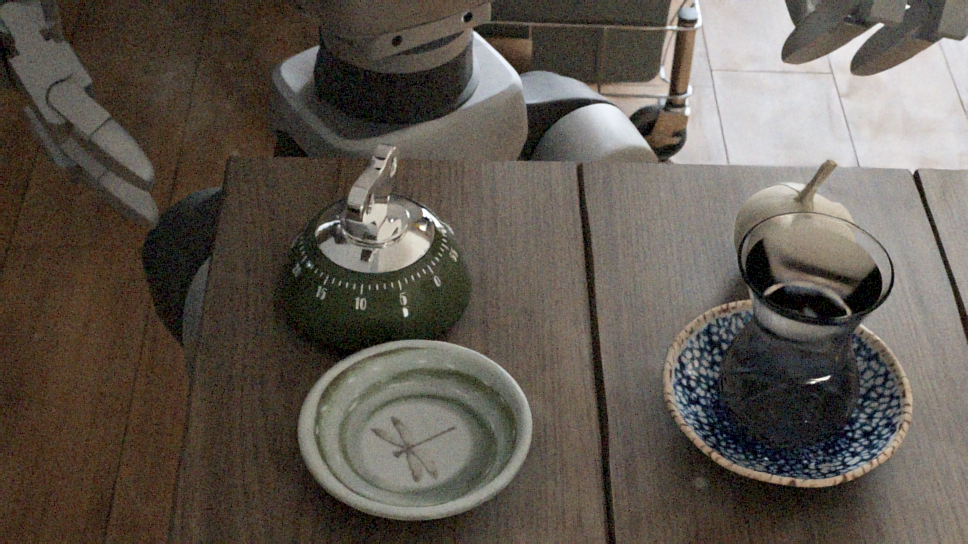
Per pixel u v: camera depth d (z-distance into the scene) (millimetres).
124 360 1750
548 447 673
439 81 873
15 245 1865
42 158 1981
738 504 660
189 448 655
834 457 672
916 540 655
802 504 663
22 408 1688
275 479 648
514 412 660
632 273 756
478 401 673
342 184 783
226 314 712
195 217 893
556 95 985
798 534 652
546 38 1939
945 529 660
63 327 1778
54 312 1793
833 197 810
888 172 829
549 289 743
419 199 780
